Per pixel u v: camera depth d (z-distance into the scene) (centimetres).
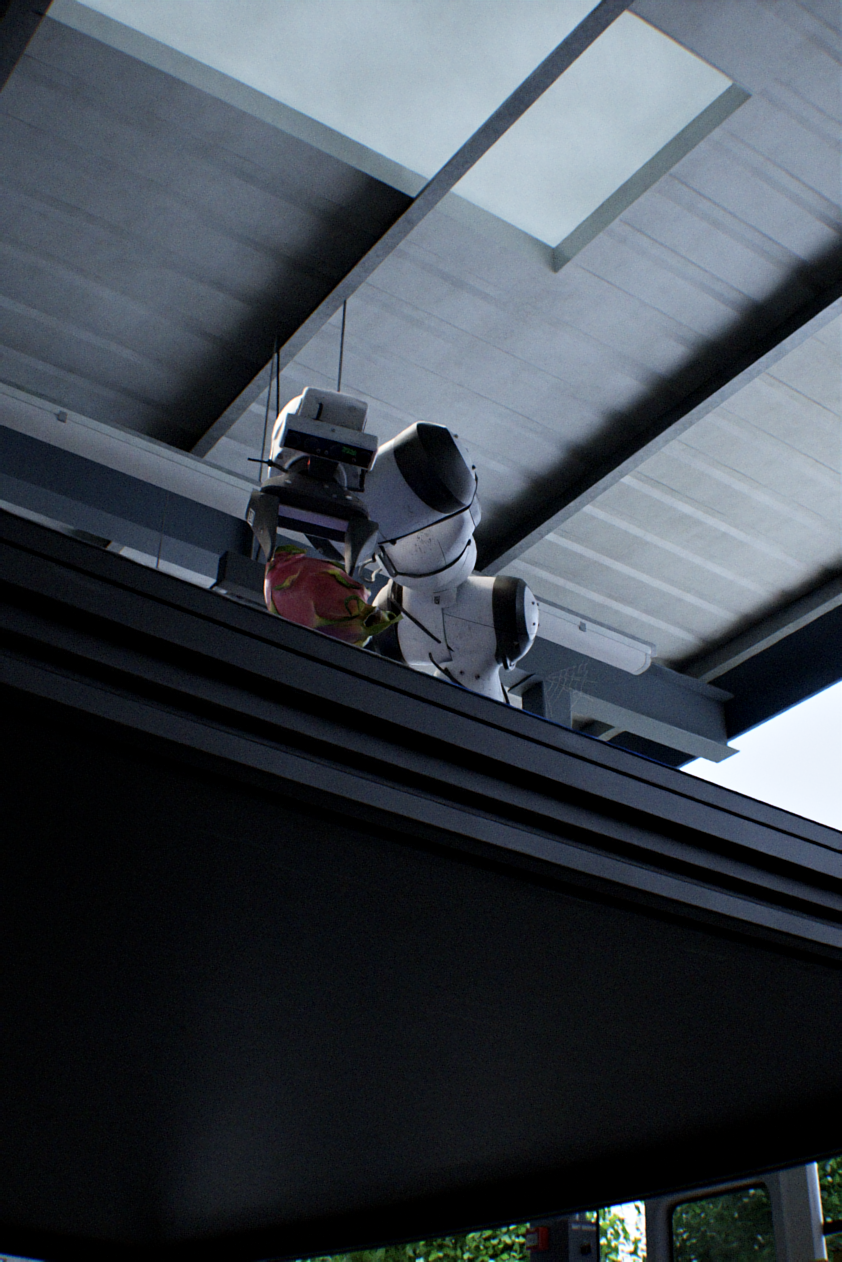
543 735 69.1
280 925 85.4
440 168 465.8
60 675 55.2
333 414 135.2
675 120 446.6
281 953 89.8
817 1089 121.8
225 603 60.5
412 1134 136.1
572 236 487.5
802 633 680.4
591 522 612.5
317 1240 191.9
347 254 482.3
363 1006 99.3
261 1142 141.2
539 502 601.0
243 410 528.9
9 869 78.9
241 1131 136.8
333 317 508.5
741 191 455.3
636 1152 144.1
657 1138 138.1
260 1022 103.3
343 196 460.0
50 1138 144.8
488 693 184.2
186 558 554.6
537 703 627.5
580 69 430.3
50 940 89.1
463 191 474.4
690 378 534.1
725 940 76.4
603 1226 1415.3
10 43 386.9
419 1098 122.9
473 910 82.8
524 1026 103.2
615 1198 148.6
